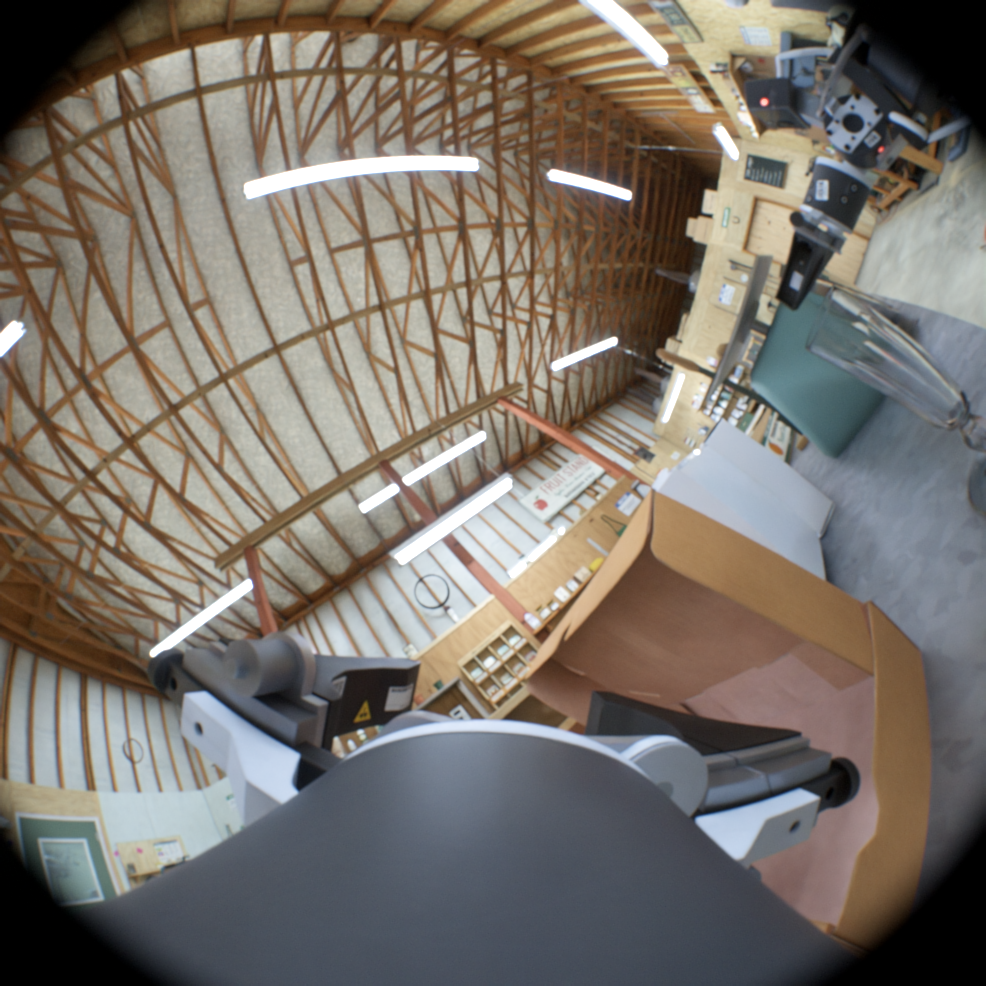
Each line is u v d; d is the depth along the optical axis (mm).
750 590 93
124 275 1399
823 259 130
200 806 1672
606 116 2328
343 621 4381
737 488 273
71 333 1133
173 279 1222
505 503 5935
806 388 296
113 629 2005
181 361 2377
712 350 4779
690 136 2441
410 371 4507
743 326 358
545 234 5020
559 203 3161
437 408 4547
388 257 3537
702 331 4728
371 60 1025
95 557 1651
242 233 2215
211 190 1662
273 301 2858
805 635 74
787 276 169
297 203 1545
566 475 6231
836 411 263
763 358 341
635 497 3135
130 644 2353
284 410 3484
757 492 281
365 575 4888
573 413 7362
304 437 3769
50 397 1123
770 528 225
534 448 6958
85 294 914
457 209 3830
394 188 3108
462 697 1938
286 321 3055
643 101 1853
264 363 3099
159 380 2232
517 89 1755
